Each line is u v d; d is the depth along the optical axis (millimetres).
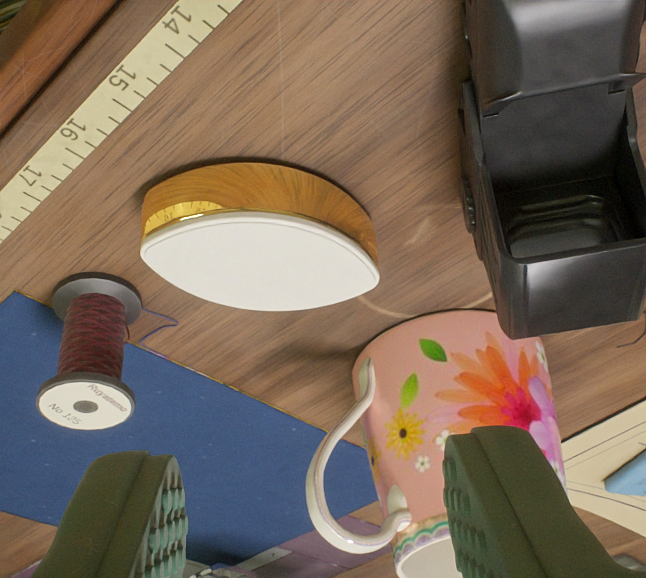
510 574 74
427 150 257
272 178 247
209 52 222
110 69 224
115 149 247
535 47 181
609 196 229
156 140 245
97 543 82
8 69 224
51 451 394
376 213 278
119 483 94
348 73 231
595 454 439
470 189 244
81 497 92
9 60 223
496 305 233
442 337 318
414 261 300
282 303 268
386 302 319
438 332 320
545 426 309
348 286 263
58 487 425
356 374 346
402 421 310
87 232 275
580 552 76
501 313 228
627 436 424
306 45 223
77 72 224
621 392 391
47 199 262
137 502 91
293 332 331
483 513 85
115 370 278
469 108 216
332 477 440
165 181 253
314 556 537
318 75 231
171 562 95
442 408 303
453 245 295
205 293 261
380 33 221
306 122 244
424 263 302
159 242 240
